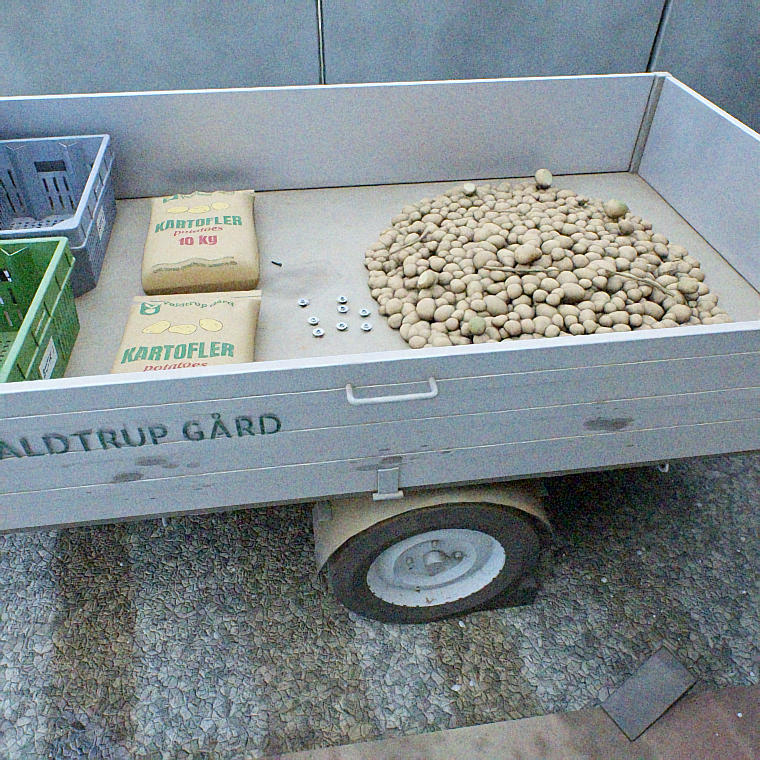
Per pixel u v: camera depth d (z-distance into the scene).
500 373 1.080
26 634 1.671
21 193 2.013
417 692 1.570
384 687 1.578
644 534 1.916
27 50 2.099
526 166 2.284
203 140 2.066
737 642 1.671
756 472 2.098
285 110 2.038
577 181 2.295
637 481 2.066
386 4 2.158
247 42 2.173
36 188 1.999
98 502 1.160
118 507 1.177
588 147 2.268
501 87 2.084
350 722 1.518
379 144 2.155
